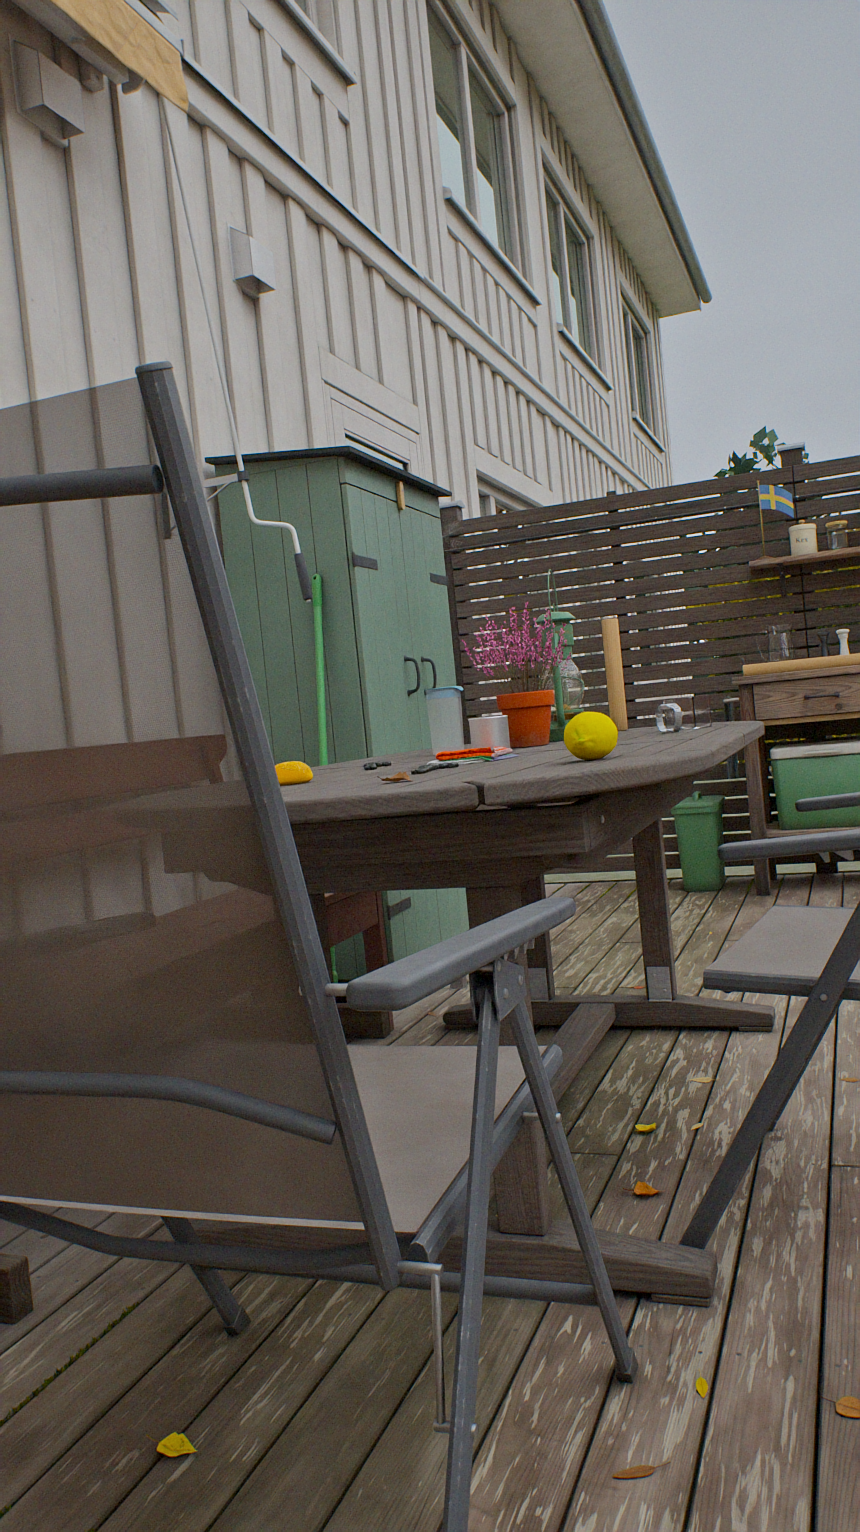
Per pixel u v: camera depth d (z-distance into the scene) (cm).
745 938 182.4
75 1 258.3
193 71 352.2
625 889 495.0
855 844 145.7
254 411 378.1
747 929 389.1
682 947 372.2
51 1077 90.4
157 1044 90.6
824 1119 214.9
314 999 81.7
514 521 520.9
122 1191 99.1
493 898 161.6
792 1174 192.3
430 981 82.1
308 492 330.3
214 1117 92.0
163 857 83.6
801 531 464.6
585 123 867.8
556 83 807.9
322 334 434.2
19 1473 132.3
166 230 335.7
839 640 474.8
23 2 263.5
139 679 78.9
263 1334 157.6
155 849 83.5
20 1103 98.8
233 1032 88.0
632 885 503.7
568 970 355.0
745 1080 240.4
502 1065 129.8
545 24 736.7
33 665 80.9
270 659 338.4
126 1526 121.6
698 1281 153.4
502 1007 100.9
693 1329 148.5
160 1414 141.2
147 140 329.9
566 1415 133.2
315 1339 155.1
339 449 321.5
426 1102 122.7
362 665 328.1
